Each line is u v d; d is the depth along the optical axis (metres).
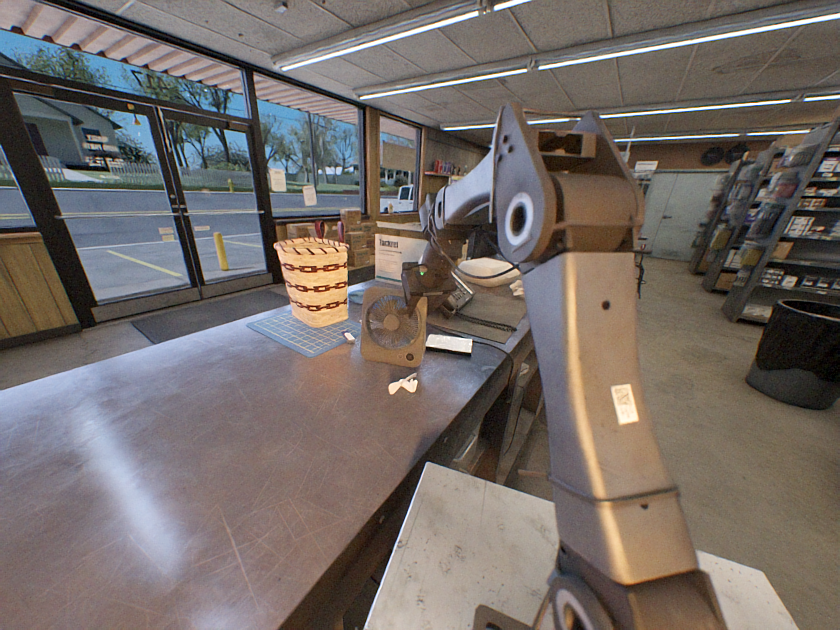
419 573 0.299
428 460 0.495
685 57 2.858
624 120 5.181
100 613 0.287
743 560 1.275
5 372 2.251
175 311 3.388
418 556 0.313
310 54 2.940
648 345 3.118
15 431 0.483
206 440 0.481
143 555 0.332
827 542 1.360
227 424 0.515
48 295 2.656
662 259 7.763
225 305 3.627
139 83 2.848
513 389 1.031
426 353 0.767
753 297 3.873
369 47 2.921
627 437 0.190
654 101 4.140
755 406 2.249
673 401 2.261
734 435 1.958
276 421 0.526
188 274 3.561
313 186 4.619
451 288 0.596
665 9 2.154
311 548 0.344
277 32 2.719
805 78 3.218
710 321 3.826
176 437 0.484
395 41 2.772
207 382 0.620
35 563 0.322
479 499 0.374
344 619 0.663
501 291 1.285
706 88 3.601
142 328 2.973
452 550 0.319
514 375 1.013
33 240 2.505
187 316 3.289
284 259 0.808
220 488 0.407
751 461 1.766
